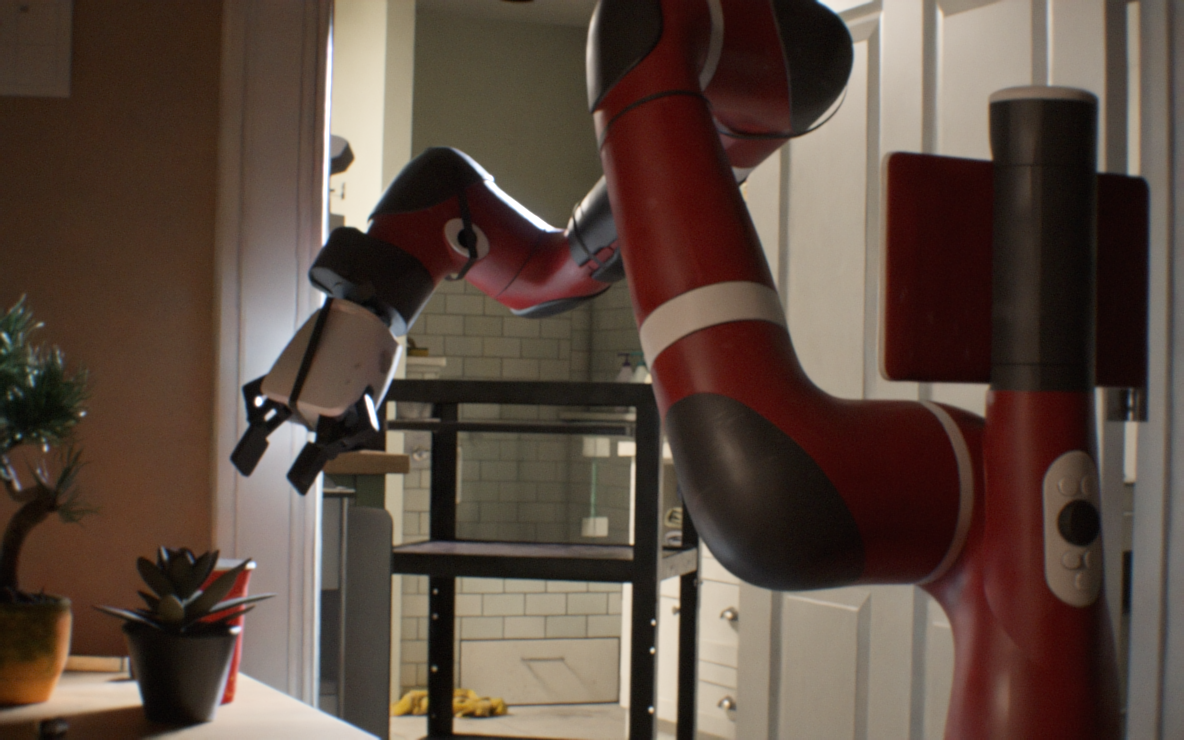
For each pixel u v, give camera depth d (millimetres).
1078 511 1620
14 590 1805
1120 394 2725
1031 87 1641
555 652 7840
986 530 1657
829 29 1864
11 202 2094
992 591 1646
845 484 1603
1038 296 1634
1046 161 1635
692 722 5562
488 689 7744
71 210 2117
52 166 2110
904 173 1632
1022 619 1624
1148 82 2716
